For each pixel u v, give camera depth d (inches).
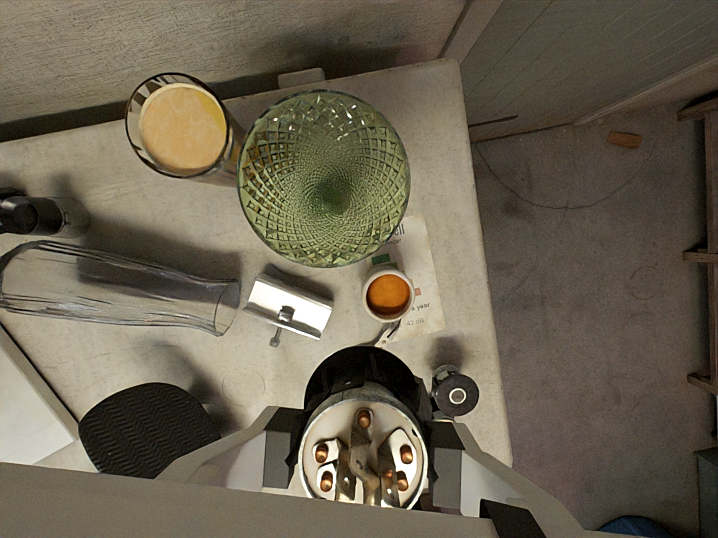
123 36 11.91
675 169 47.42
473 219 12.72
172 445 10.91
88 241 12.11
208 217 12.20
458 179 12.45
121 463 9.79
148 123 7.68
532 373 51.24
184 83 7.54
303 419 3.74
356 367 4.25
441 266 12.94
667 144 46.80
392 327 13.21
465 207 12.63
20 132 17.37
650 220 48.41
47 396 12.54
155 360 12.93
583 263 48.90
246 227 12.32
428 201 12.52
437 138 12.18
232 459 2.80
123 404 10.43
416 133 12.11
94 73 13.65
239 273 12.57
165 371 13.02
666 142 46.75
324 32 14.12
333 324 13.08
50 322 12.50
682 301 50.66
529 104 31.80
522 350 50.56
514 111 33.23
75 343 12.67
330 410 3.22
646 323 50.92
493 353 13.65
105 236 12.11
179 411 11.49
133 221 12.08
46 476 1.97
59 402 12.82
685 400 53.38
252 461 3.01
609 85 30.75
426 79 11.84
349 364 4.41
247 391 13.33
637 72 28.48
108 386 13.00
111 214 12.01
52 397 12.68
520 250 48.10
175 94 7.62
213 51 13.86
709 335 47.92
